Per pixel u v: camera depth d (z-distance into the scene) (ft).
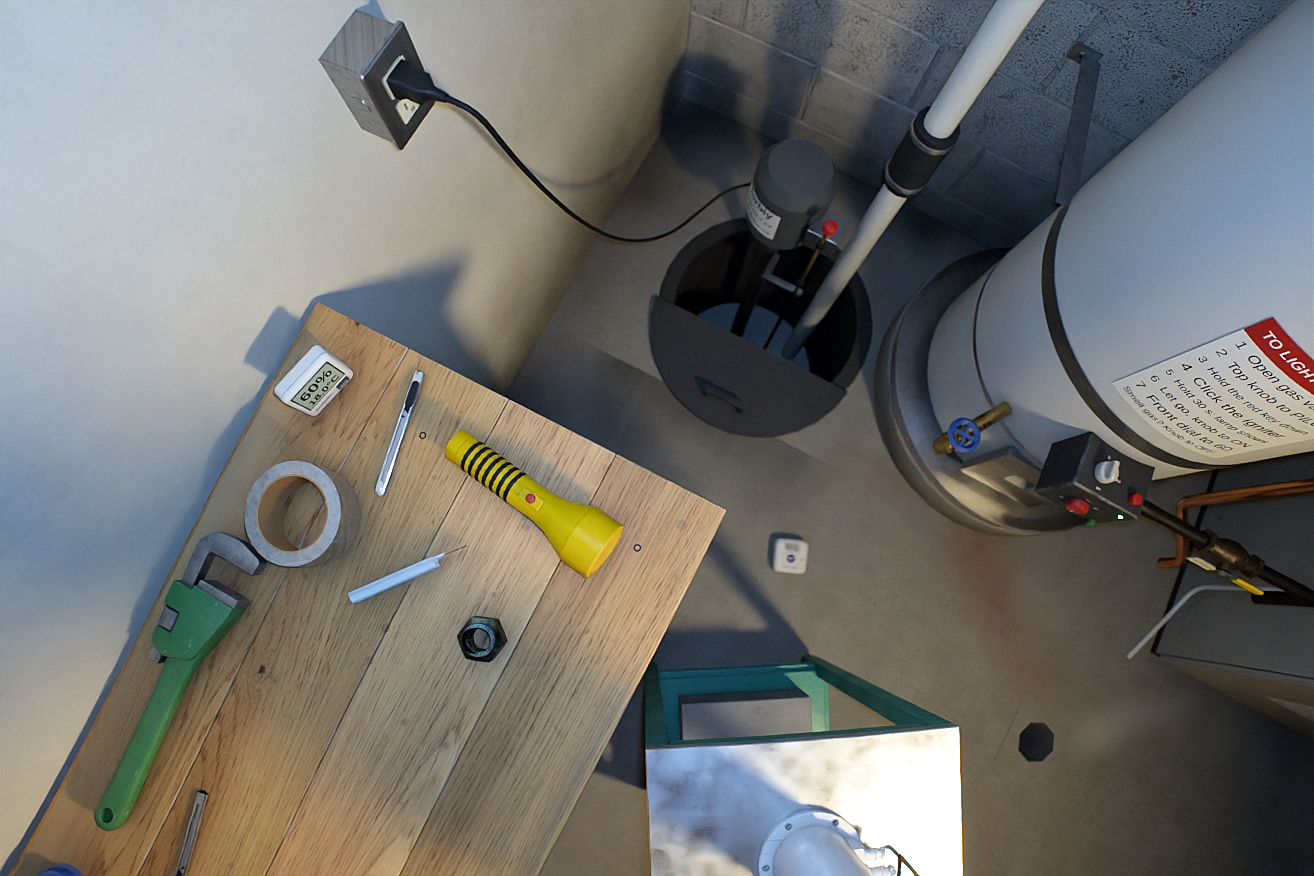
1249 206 2.011
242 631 2.202
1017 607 5.064
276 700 2.172
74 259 1.421
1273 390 2.266
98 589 1.960
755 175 4.060
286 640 2.202
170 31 1.373
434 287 3.266
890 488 5.176
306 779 2.137
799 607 5.039
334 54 1.821
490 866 2.112
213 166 1.671
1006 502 4.830
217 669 2.181
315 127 1.958
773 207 4.041
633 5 3.695
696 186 5.496
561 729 2.183
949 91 2.874
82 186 1.360
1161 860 4.795
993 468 4.346
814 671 4.485
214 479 2.311
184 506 2.209
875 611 5.044
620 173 5.135
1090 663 5.010
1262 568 3.358
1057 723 4.936
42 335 1.431
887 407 4.974
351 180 2.259
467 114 2.737
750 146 5.561
